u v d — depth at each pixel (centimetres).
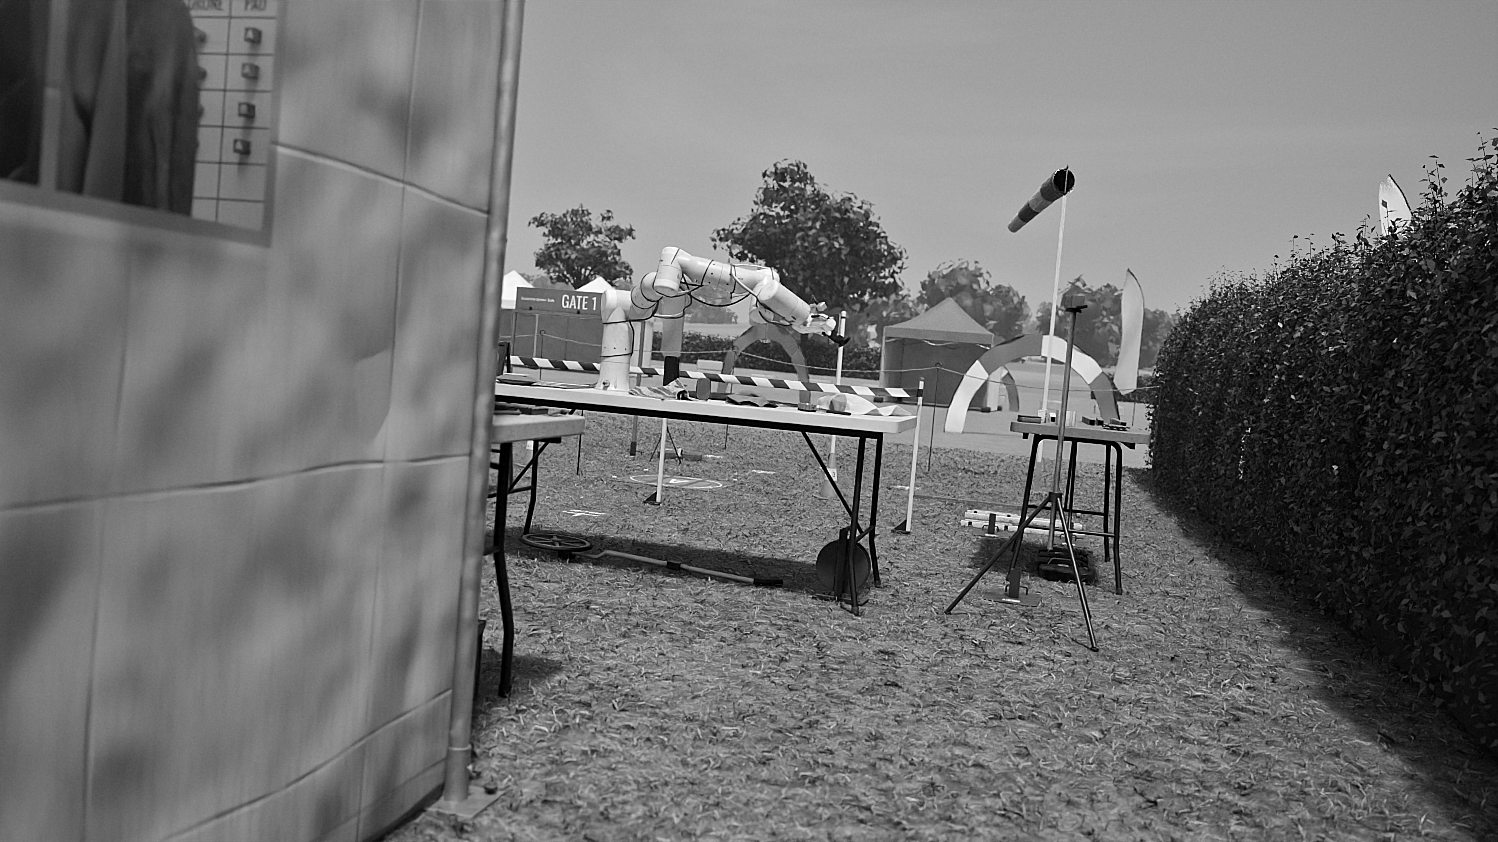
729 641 395.7
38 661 136.1
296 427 179.6
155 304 148.8
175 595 157.3
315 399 183.6
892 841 238.8
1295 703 376.3
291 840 188.5
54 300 133.5
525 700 311.7
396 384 206.1
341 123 183.4
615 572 490.9
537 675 336.0
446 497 228.2
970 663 393.5
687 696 328.1
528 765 264.2
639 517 669.9
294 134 172.8
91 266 138.2
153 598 153.3
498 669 338.7
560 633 387.0
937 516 794.5
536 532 584.7
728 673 355.6
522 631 385.3
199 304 156.6
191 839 165.0
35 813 137.6
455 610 236.3
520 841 220.6
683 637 395.9
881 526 719.6
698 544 583.9
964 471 1167.1
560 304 1061.8
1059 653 419.1
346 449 193.3
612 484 817.1
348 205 187.3
